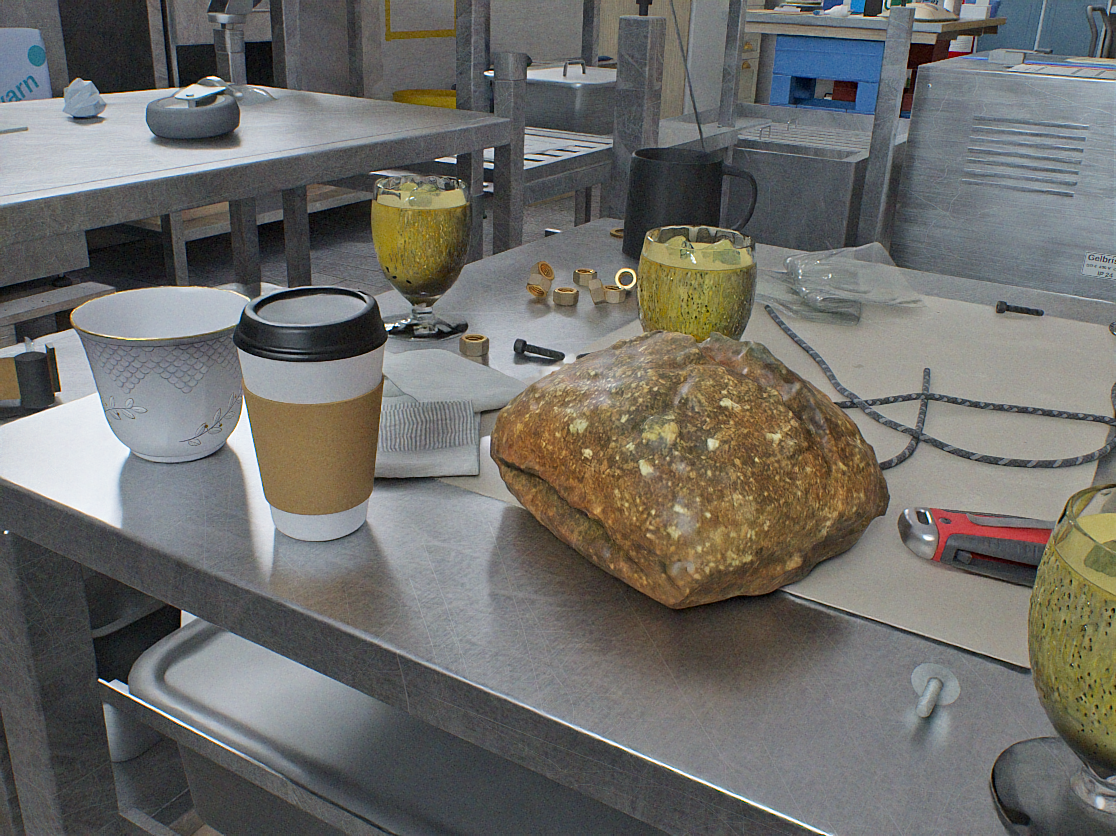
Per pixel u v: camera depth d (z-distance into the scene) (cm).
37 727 59.7
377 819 53.6
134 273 311.5
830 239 237.4
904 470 58.5
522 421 50.3
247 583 45.7
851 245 241.9
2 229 79.4
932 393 67.2
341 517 48.7
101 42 272.7
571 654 42.0
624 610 45.0
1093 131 211.4
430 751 58.9
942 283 95.7
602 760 37.9
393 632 42.8
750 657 42.3
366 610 44.2
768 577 45.0
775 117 323.6
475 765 58.0
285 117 127.1
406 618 43.8
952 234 231.3
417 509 52.4
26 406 118.1
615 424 45.9
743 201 245.0
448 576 46.9
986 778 36.5
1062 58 262.1
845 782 36.0
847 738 38.1
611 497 44.9
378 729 60.4
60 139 106.7
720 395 45.8
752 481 43.6
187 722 59.6
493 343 75.6
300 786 55.0
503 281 90.2
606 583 46.9
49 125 114.8
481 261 95.9
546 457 48.5
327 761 57.8
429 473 55.2
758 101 672.9
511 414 51.5
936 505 54.8
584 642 42.8
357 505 49.0
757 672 41.4
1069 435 64.0
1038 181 219.1
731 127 232.0
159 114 107.3
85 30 274.3
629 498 44.3
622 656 42.0
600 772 38.1
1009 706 40.2
